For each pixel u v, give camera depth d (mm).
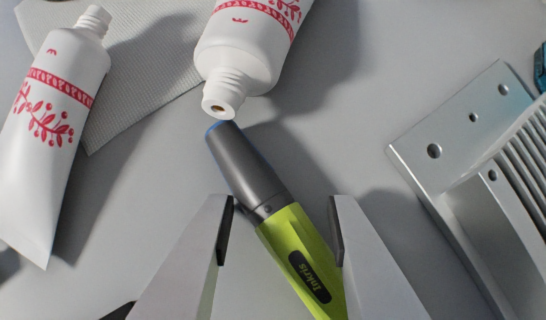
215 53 137
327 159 159
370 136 163
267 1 146
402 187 156
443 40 184
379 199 154
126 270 139
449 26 188
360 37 181
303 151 159
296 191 154
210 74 143
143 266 140
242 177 137
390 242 148
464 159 153
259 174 137
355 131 164
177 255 105
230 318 135
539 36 195
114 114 160
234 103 137
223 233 120
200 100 165
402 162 152
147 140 158
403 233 149
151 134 159
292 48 176
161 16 179
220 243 115
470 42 186
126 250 142
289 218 131
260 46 136
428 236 149
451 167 152
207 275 99
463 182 128
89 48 137
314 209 151
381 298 88
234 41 133
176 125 161
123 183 151
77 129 140
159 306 85
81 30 141
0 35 176
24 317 127
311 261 119
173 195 151
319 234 135
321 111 166
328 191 154
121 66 169
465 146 155
